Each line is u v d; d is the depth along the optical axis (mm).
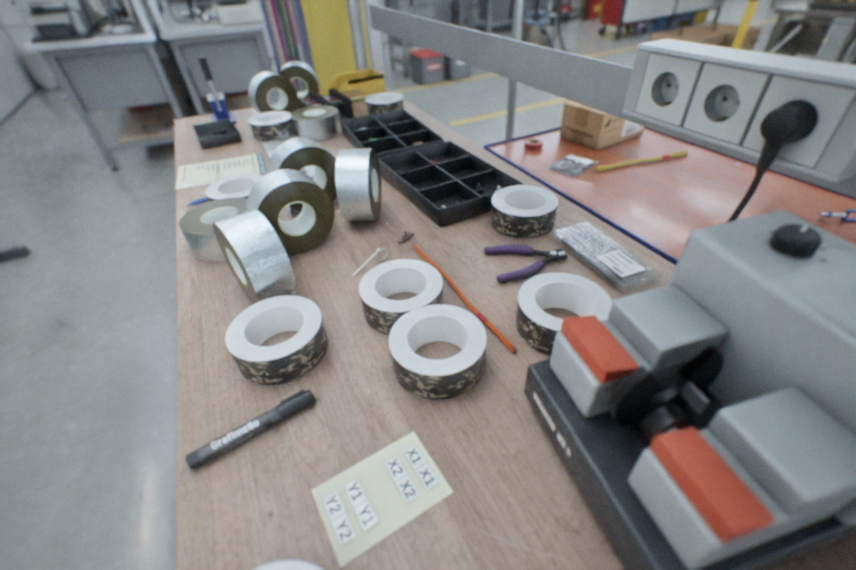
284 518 413
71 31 2922
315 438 478
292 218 876
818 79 397
